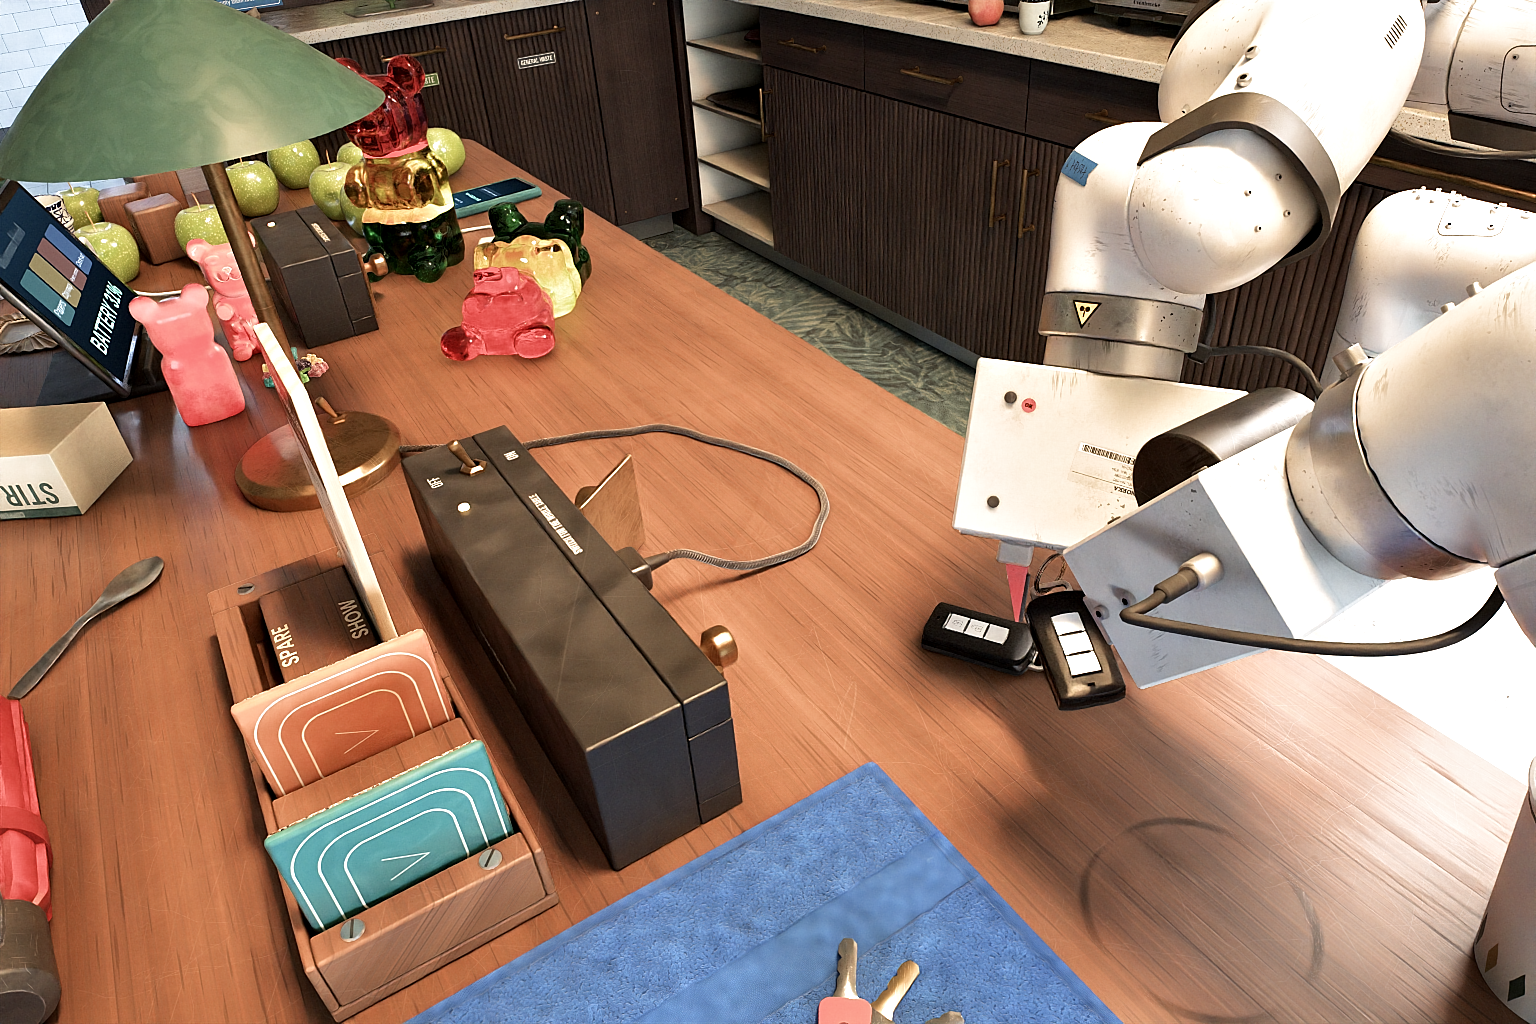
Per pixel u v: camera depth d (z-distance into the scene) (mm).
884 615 646
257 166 1393
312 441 487
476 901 453
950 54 2334
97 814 548
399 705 513
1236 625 343
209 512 794
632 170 3576
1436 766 521
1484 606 299
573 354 988
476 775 443
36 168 582
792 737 566
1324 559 337
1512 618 738
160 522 786
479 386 944
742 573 690
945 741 557
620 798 474
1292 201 416
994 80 2246
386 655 494
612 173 3540
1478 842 482
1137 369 471
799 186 3089
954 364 2831
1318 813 502
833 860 493
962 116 2375
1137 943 452
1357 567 337
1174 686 580
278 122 610
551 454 835
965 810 518
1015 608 529
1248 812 505
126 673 642
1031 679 591
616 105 3432
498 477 639
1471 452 278
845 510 744
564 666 493
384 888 444
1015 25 2206
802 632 637
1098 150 469
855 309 3176
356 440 832
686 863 502
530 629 517
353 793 494
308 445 490
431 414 905
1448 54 521
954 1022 421
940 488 760
